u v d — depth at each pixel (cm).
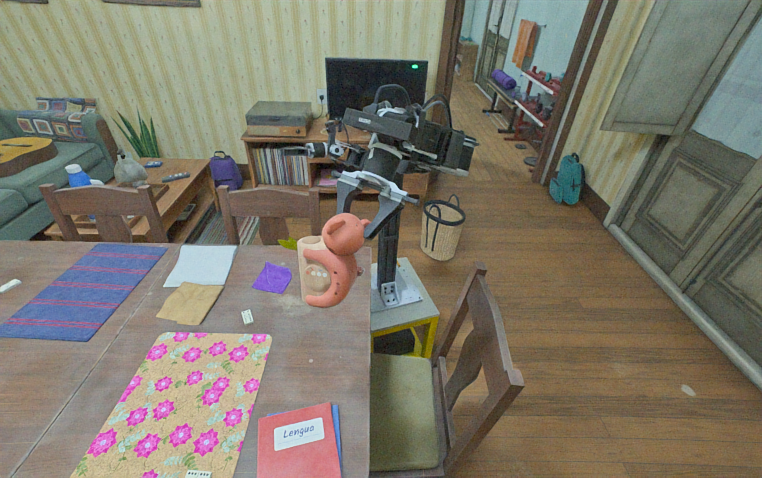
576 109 284.4
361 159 135.8
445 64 263.3
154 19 245.6
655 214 233.7
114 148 288.7
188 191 228.4
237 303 104.7
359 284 112.8
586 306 207.8
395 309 141.6
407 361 122.6
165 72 266.2
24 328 94.9
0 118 263.7
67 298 103.7
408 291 148.6
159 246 124.9
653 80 198.4
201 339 93.7
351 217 58.0
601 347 184.6
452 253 237.5
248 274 114.8
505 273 229.4
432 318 141.2
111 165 288.0
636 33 248.7
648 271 233.0
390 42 255.4
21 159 231.1
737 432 152.3
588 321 198.6
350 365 89.2
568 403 159.4
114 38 252.6
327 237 57.1
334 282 59.5
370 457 97.6
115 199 126.6
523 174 346.9
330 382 85.3
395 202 57.4
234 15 244.3
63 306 101.2
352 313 103.1
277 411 79.2
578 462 140.0
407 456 98.0
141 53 258.4
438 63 263.1
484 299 88.4
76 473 68.6
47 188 123.3
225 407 79.3
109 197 126.1
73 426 75.6
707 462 142.3
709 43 185.6
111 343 92.5
